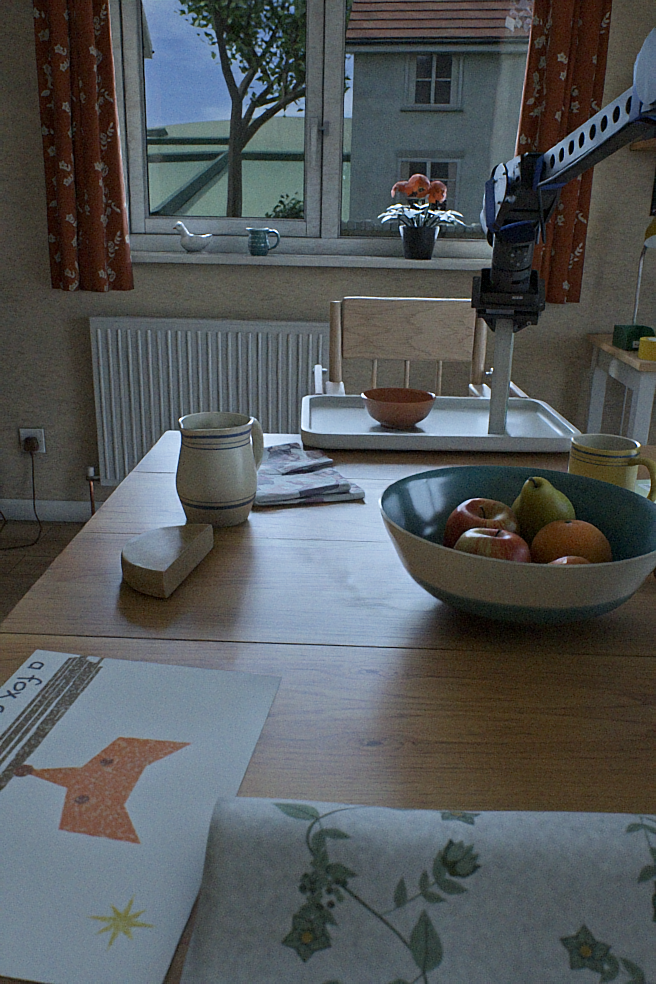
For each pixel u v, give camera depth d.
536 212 1.130
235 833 0.447
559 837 0.454
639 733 0.608
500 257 1.166
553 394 2.863
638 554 0.791
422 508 0.871
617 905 0.423
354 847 0.440
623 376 2.454
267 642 0.726
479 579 0.683
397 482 0.848
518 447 1.286
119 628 0.743
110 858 0.480
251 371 2.799
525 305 1.208
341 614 0.778
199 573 0.857
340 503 1.069
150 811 0.518
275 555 0.906
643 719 0.625
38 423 2.961
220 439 0.939
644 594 0.832
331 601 0.803
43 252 2.773
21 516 3.060
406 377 1.803
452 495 0.895
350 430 1.365
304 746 0.586
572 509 0.832
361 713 0.626
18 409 2.947
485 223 1.205
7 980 0.403
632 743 0.597
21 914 0.440
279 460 1.214
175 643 0.720
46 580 0.833
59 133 2.509
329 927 0.411
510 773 0.562
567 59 2.403
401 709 0.632
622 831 0.461
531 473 0.902
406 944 0.406
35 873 0.468
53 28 2.412
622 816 0.480
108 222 2.649
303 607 0.790
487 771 0.564
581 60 2.400
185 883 0.463
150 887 0.460
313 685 0.661
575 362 2.826
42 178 2.698
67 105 2.485
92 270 2.648
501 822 0.467
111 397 2.837
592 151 0.834
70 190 2.568
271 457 1.224
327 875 0.429
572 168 0.889
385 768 0.565
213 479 0.947
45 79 2.504
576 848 0.447
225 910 0.419
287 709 0.629
